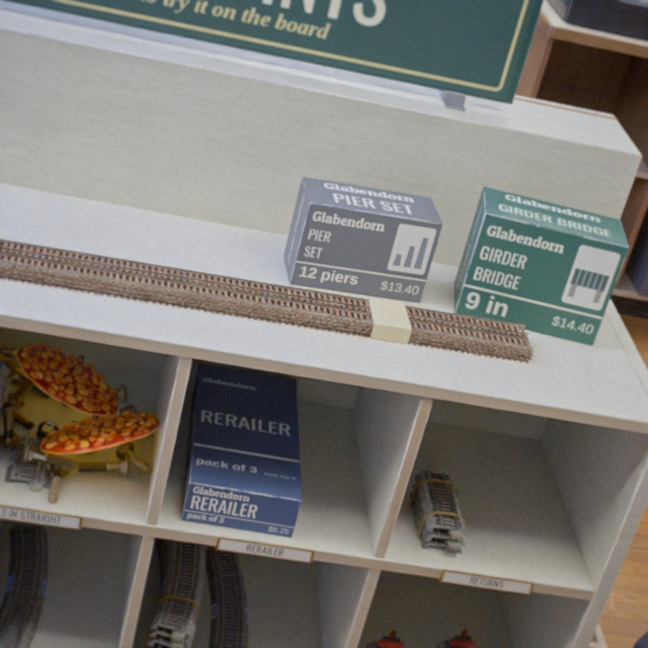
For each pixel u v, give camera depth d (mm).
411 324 1430
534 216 1474
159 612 1523
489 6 1529
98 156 1530
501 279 1484
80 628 1570
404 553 1466
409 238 1467
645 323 4542
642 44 4035
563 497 1633
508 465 1676
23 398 1563
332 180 1561
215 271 1464
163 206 1564
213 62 1513
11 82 1484
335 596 1613
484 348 1426
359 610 1481
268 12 1517
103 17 1508
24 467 1433
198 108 1511
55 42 1466
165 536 1416
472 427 1734
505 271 1480
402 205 1483
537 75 4091
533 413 1371
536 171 1571
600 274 1473
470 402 1360
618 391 1430
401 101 1544
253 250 1533
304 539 1448
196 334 1332
